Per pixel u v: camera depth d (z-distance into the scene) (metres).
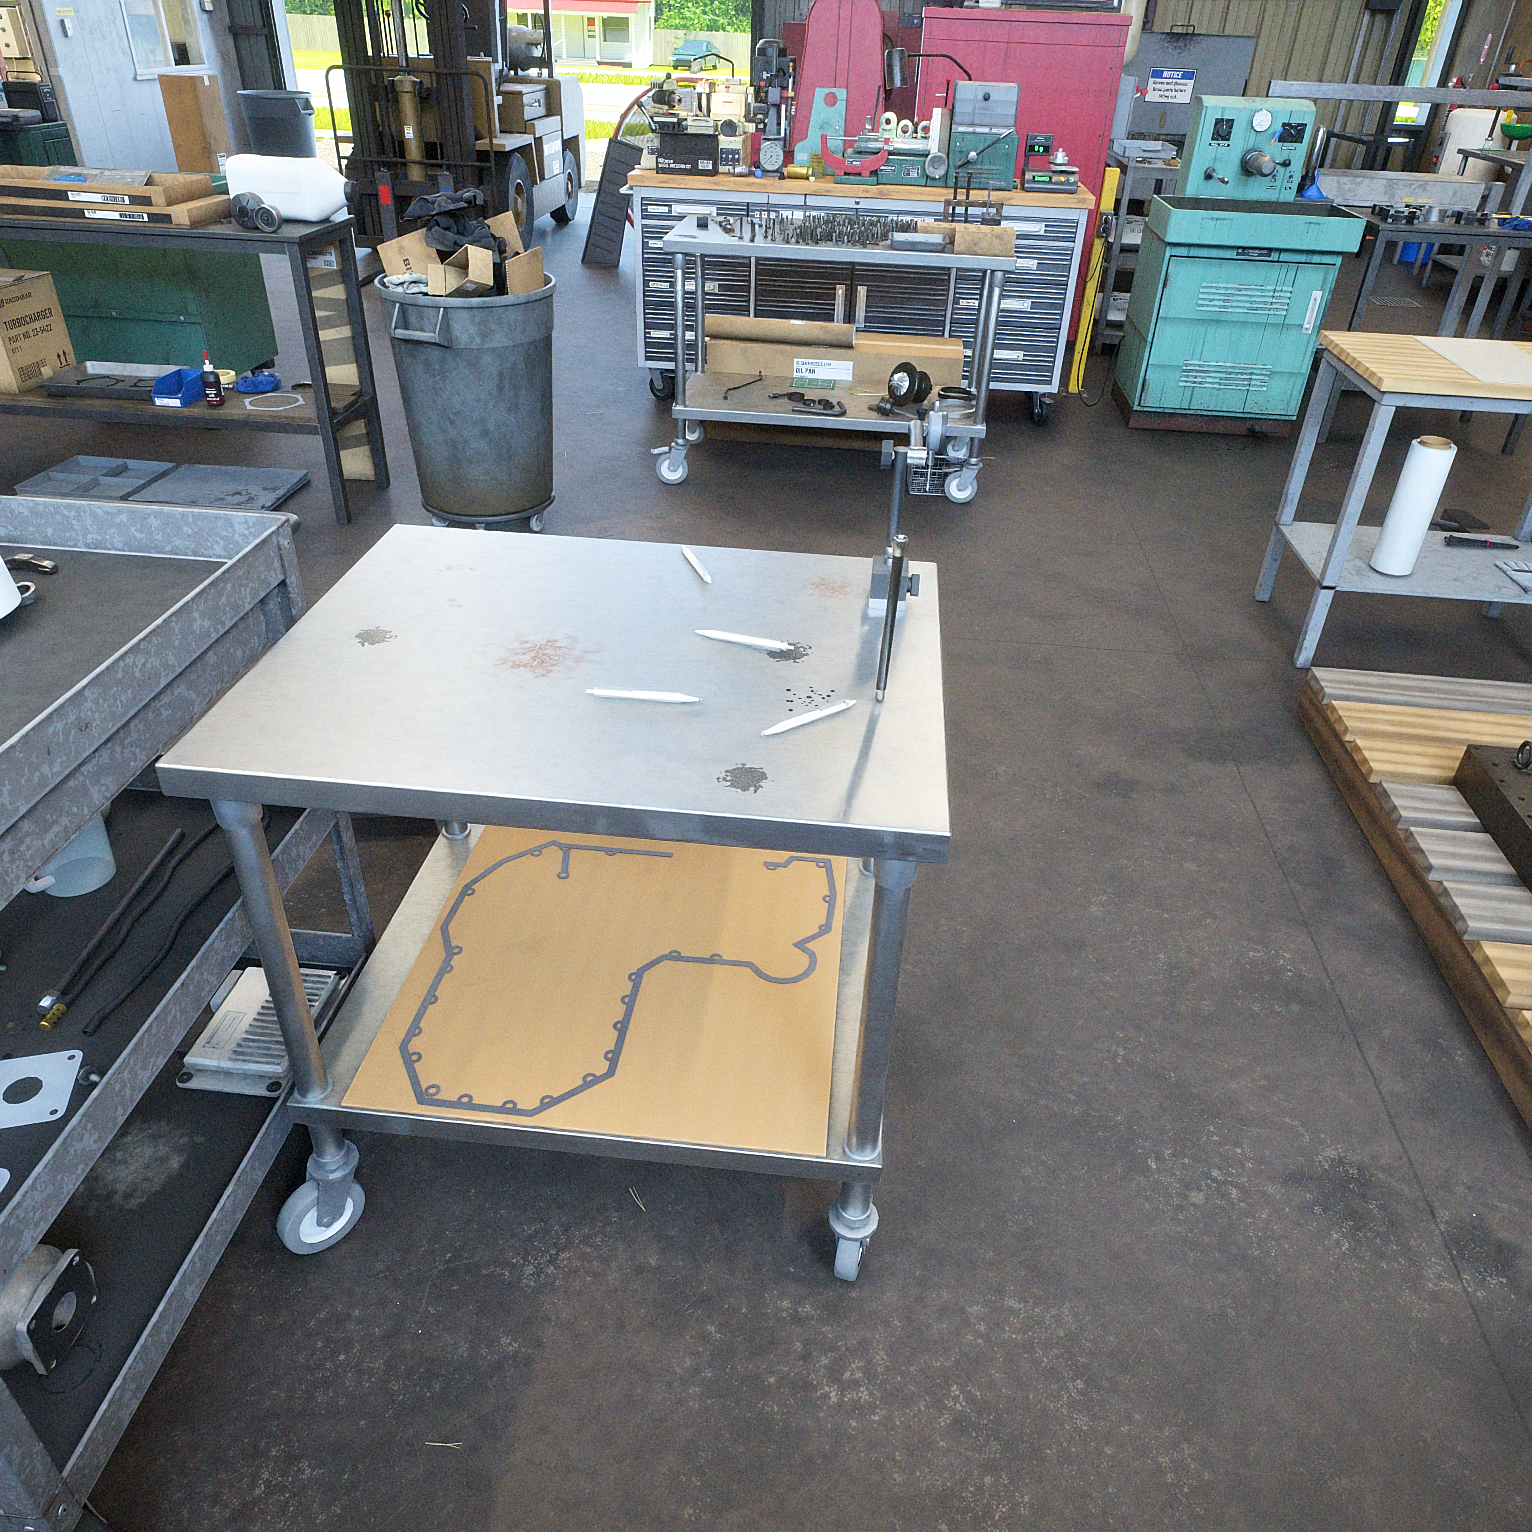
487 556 1.717
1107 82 5.688
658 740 1.305
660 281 5.094
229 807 1.286
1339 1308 1.685
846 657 1.488
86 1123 1.239
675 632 1.530
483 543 1.757
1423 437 3.144
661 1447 1.491
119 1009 1.446
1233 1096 2.012
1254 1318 1.668
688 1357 1.591
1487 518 4.468
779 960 1.819
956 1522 1.429
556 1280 1.680
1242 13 9.797
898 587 1.307
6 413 3.928
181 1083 1.769
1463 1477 1.494
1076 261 4.881
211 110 8.529
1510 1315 1.685
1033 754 2.924
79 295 4.542
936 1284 1.696
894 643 1.525
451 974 1.768
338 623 1.519
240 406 3.899
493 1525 1.408
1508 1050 2.048
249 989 1.907
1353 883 2.527
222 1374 1.550
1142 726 3.059
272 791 1.234
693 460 4.719
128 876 1.661
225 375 4.117
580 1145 1.543
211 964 1.464
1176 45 7.398
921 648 1.516
